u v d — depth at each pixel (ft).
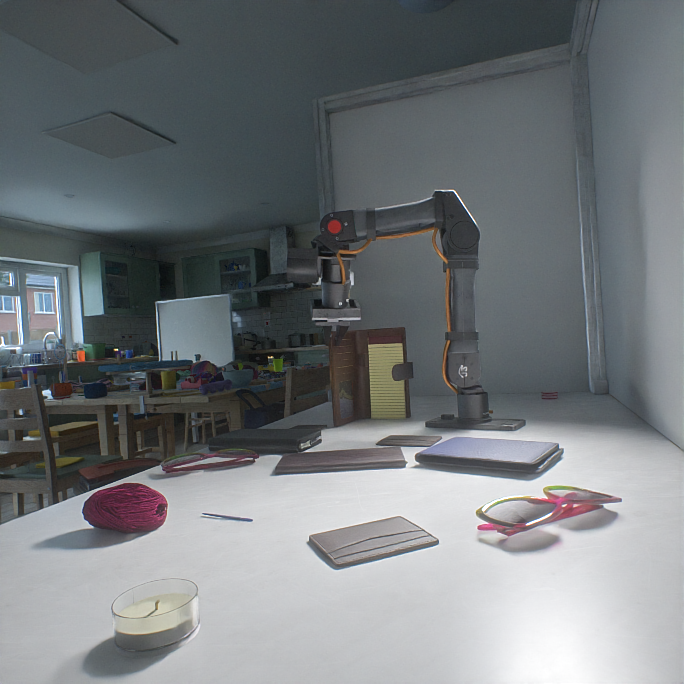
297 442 2.999
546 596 1.237
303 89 10.302
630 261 3.445
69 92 9.825
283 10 7.820
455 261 3.401
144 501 1.842
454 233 3.375
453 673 0.980
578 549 1.484
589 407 3.991
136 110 10.730
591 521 1.688
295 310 22.475
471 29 8.630
